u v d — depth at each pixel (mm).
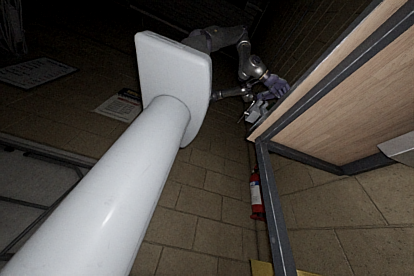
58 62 1634
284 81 594
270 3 3492
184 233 972
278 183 1105
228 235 1063
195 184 1243
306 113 501
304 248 757
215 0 4864
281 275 309
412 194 485
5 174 794
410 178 501
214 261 928
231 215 1173
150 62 365
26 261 151
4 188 746
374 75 373
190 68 359
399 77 367
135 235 217
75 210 189
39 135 1057
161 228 944
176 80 393
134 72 2082
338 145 597
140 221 229
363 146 577
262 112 644
